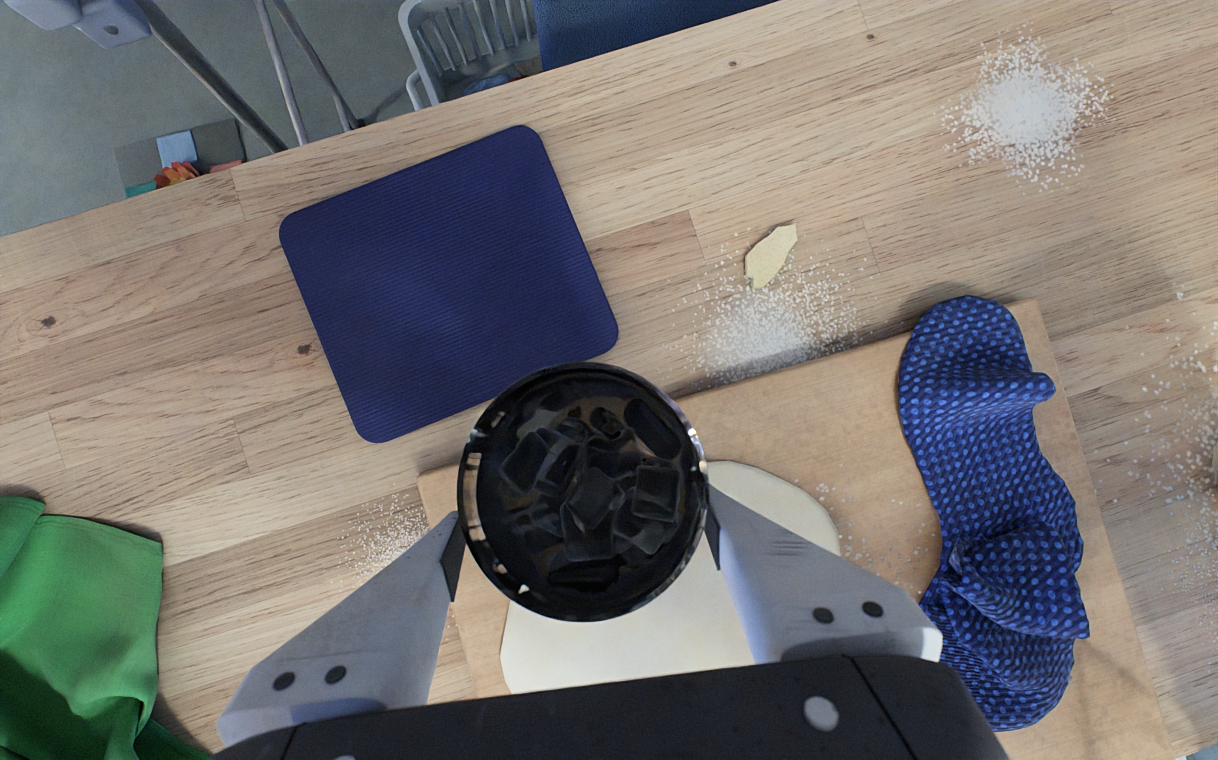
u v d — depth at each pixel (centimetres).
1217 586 36.5
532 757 9.2
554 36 61.0
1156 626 36.4
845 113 36.8
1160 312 37.0
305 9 127.5
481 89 119.1
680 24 66.1
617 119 36.4
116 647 32.8
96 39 37.5
